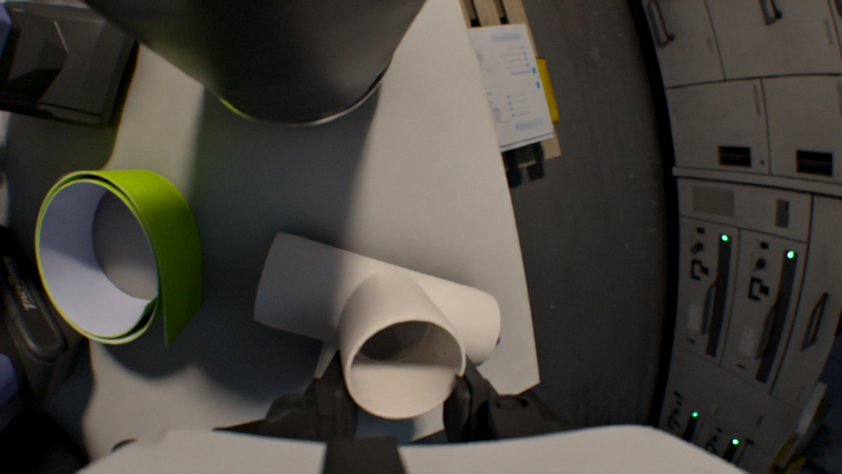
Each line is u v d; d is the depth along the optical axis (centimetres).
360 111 13.8
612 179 128.1
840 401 113.7
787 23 49.1
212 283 13.3
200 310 13.3
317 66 5.4
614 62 118.6
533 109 83.4
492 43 76.9
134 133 11.0
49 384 8.2
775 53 59.2
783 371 80.4
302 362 15.1
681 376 146.6
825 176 54.9
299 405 7.4
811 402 81.7
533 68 81.2
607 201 129.3
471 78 14.8
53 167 9.6
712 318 117.0
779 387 81.8
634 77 123.1
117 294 11.4
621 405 165.3
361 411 12.3
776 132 70.7
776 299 84.7
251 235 13.4
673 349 151.1
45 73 6.4
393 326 15.2
